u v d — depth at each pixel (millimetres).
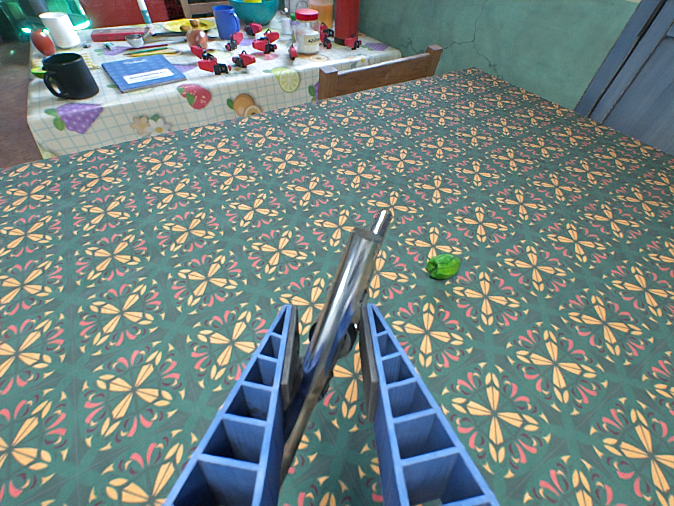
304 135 599
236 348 315
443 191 499
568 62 803
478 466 257
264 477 63
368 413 93
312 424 273
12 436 259
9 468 244
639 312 362
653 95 700
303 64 1062
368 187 499
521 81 916
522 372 310
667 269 407
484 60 985
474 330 339
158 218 435
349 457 258
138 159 526
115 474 244
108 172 499
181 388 288
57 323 326
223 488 72
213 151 551
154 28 1267
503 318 350
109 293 352
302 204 466
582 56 774
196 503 67
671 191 523
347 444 264
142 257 388
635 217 475
